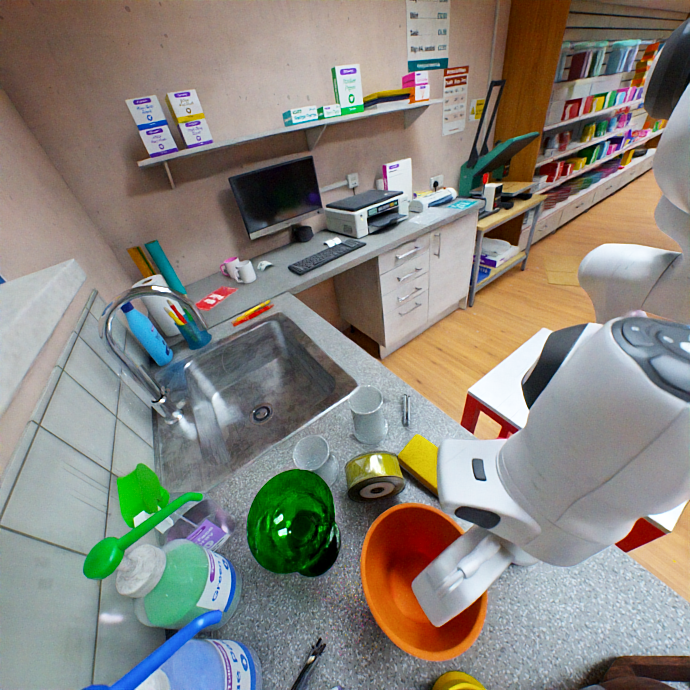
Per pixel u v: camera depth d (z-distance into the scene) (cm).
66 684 22.6
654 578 31.5
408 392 63.0
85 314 64.7
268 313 105.5
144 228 127.6
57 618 24.8
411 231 148.6
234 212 147.7
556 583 33.2
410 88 145.9
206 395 94.4
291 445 57.8
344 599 36.2
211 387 97.3
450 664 29.7
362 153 174.3
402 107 147.7
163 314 100.2
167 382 82.8
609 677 24.9
